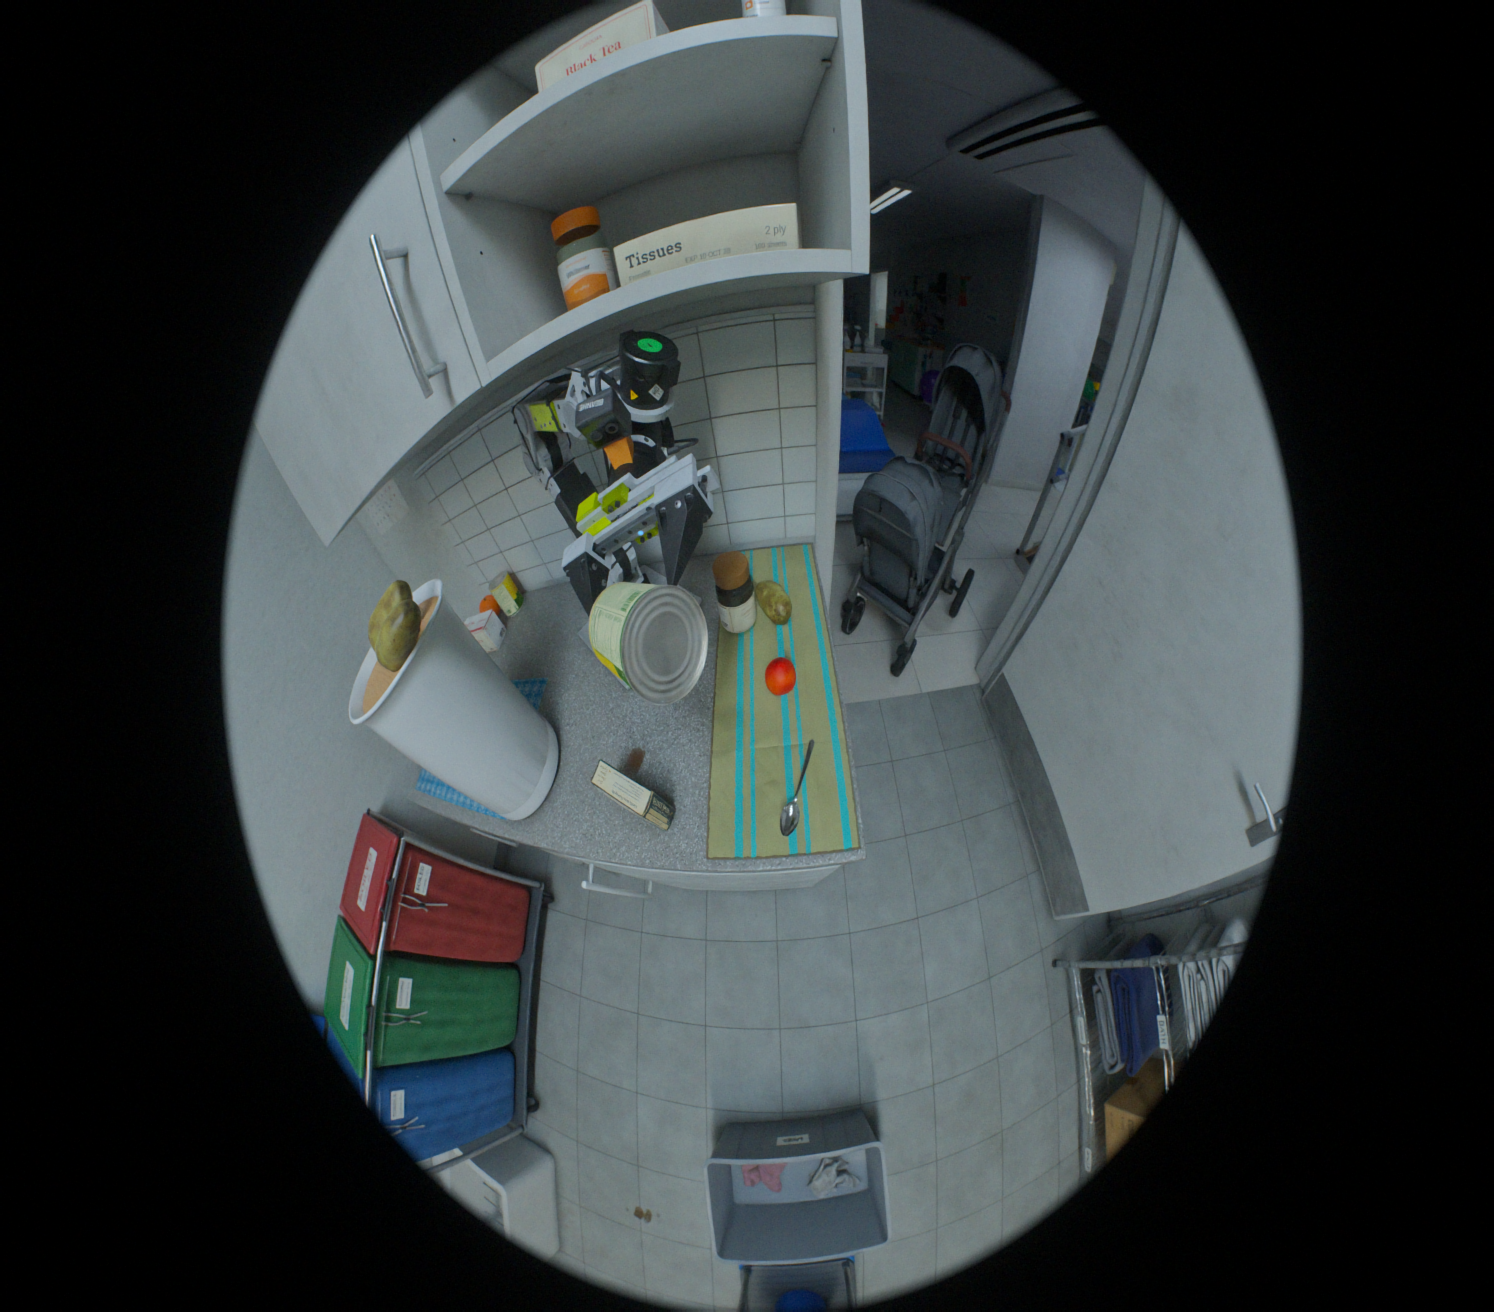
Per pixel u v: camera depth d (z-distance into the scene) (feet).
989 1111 1.411
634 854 1.336
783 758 1.557
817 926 3.261
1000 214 4.549
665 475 0.820
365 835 1.330
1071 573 2.503
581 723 1.781
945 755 4.249
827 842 1.303
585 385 0.833
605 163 0.557
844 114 0.317
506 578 2.348
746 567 1.756
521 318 0.758
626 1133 1.718
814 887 3.542
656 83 0.267
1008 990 2.247
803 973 2.954
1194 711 1.018
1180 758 1.129
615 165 0.596
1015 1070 1.605
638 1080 2.180
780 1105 2.025
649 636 0.688
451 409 0.703
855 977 2.839
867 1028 2.456
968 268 8.417
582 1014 2.612
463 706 0.953
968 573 5.068
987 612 5.683
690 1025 2.646
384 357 0.446
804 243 1.048
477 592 2.687
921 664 5.209
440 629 0.853
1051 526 2.834
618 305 0.649
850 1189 1.239
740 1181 1.420
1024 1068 1.570
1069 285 3.797
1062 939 2.326
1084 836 2.259
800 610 2.106
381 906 1.039
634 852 1.342
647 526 0.971
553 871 3.752
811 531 2.492
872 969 2.859
